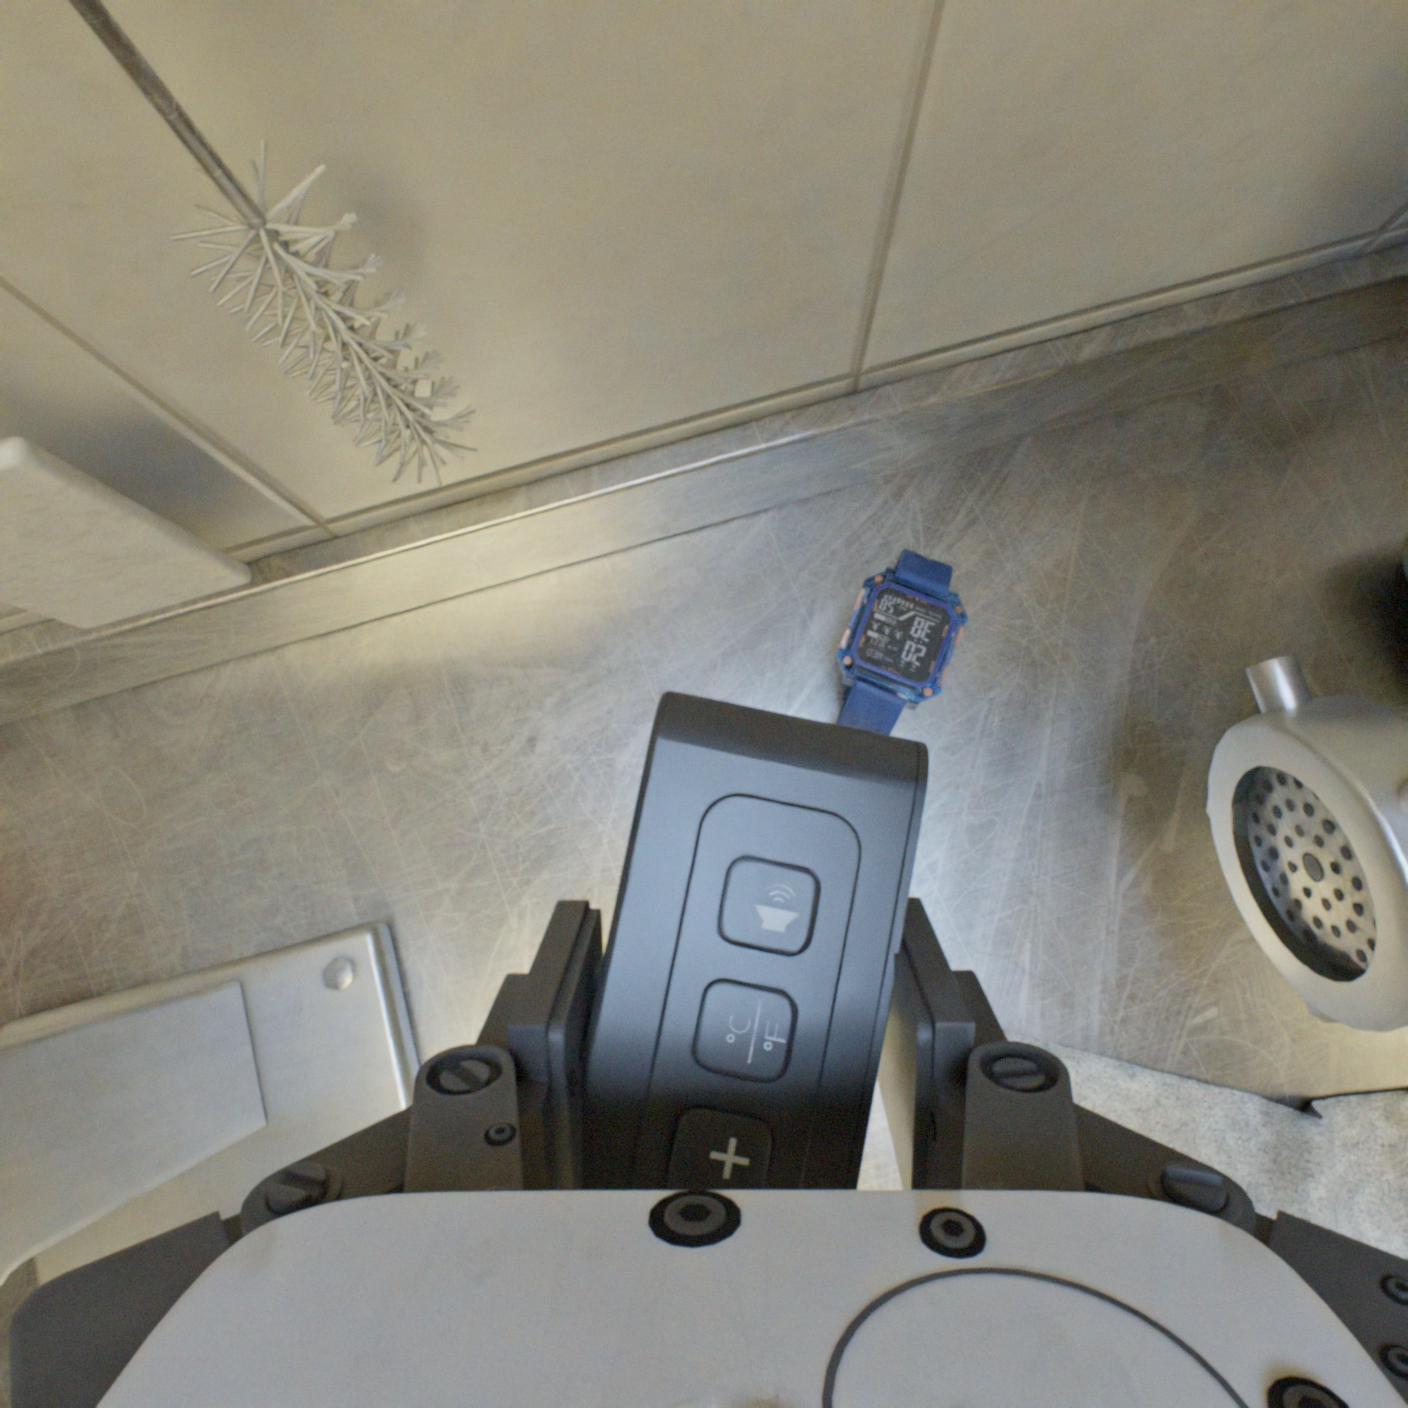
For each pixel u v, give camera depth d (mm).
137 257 244
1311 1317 72
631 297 322
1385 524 496
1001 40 253
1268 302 434
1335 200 386
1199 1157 444
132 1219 444
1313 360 512
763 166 277
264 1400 65
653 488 440
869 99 262
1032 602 497
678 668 499
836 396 440
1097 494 505
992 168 306
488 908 483
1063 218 346
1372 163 365
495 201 261
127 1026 371
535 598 508
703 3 218
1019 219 339
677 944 139
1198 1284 75
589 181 264
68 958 487
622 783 490
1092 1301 73
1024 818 480
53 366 275
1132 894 472
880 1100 461
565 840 487
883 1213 83
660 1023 138
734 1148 135
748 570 506
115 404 300
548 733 496
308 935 484
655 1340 69
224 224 242
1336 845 291
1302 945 341
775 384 412
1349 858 286
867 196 303
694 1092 136
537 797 491
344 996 457
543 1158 119
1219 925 468
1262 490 502
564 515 442
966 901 474
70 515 277
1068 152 308
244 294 269
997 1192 86
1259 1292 74
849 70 250
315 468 374
